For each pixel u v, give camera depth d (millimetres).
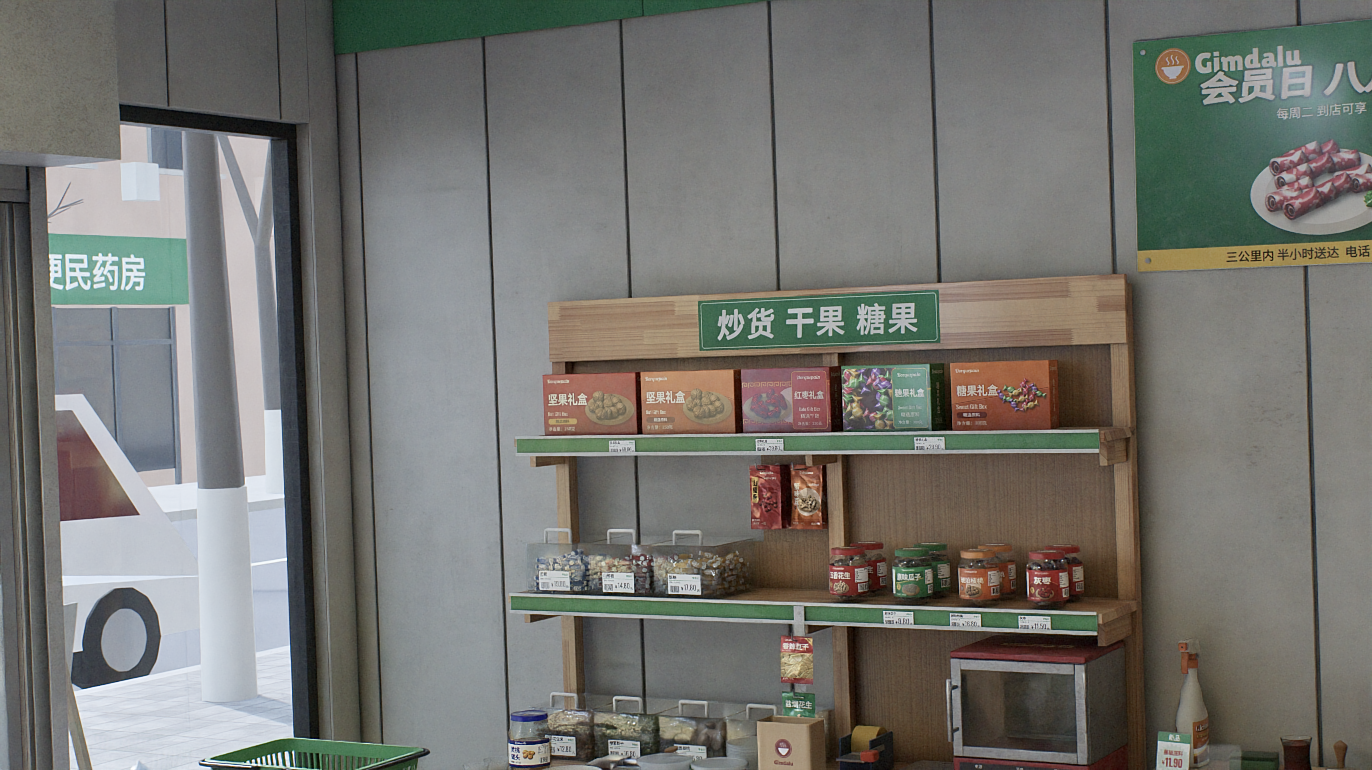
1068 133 4667
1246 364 4491
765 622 4743
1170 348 4571
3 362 4662
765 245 5046
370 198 5623
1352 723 4407
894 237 4881
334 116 5652
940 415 4711
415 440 5576
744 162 5067
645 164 5202
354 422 5674
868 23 4895
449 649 5544
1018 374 4576
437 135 5508
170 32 5114
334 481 5619
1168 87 4547
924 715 4851
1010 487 4730
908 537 4856
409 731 5618
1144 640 4621
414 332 5566
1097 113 4633
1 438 4652
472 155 5456
